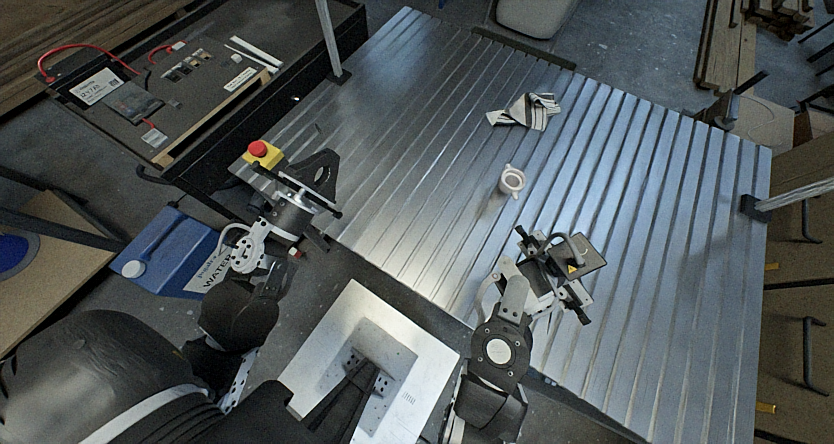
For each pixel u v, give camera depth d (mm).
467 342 1251
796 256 767
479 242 595
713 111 1345
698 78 1981
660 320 534
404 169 672
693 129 750
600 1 2426
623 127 741
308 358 797
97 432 138
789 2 2133
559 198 645
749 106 1253
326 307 1304
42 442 134
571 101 779
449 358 804
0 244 1126
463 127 731
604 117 755
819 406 587
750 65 2040
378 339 813
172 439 148
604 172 678
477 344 301
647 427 462
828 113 1899
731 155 708
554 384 996
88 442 134
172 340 1233
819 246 732
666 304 547
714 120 888
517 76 818
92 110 664
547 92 809
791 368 657
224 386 324
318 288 1340
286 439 182
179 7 2136
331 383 764
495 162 685
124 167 1613
